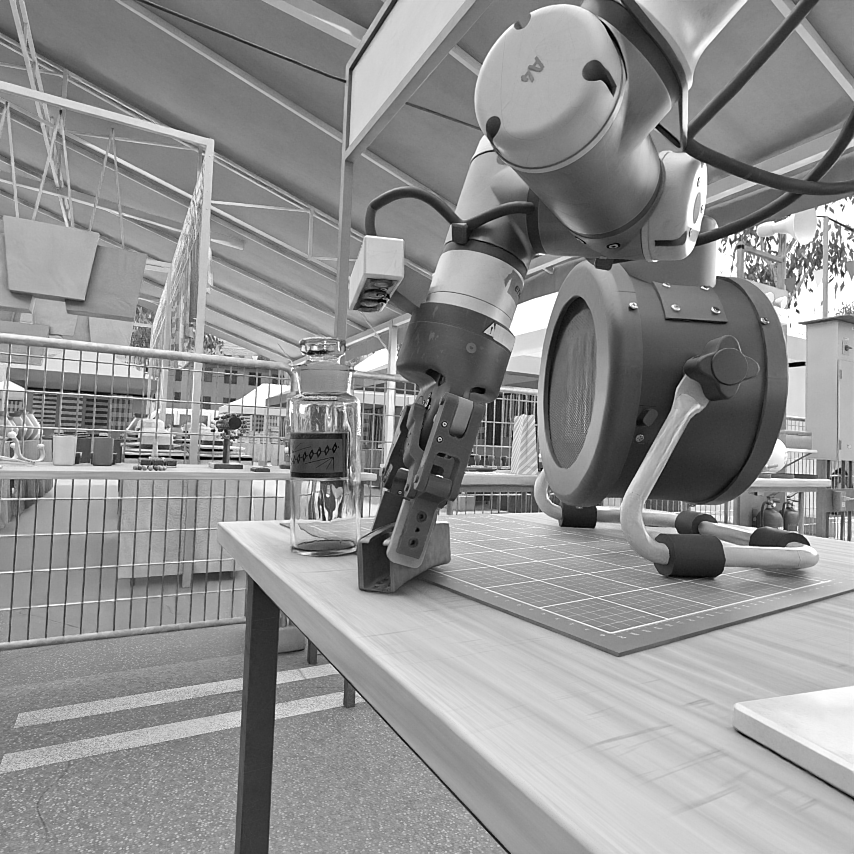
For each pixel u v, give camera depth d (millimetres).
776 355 458
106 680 1943
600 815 144
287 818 1265
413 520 336
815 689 229
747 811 148
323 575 395
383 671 237
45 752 1489
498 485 2154
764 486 2753
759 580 422
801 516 3041
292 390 2308
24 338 1875
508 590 364
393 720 226
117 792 1335
